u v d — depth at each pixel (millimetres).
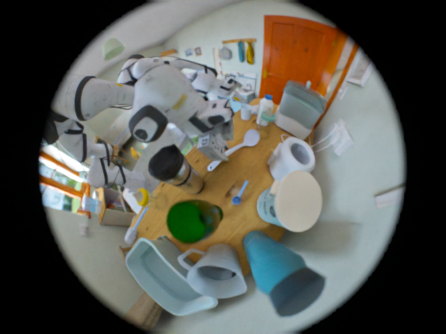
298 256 61
